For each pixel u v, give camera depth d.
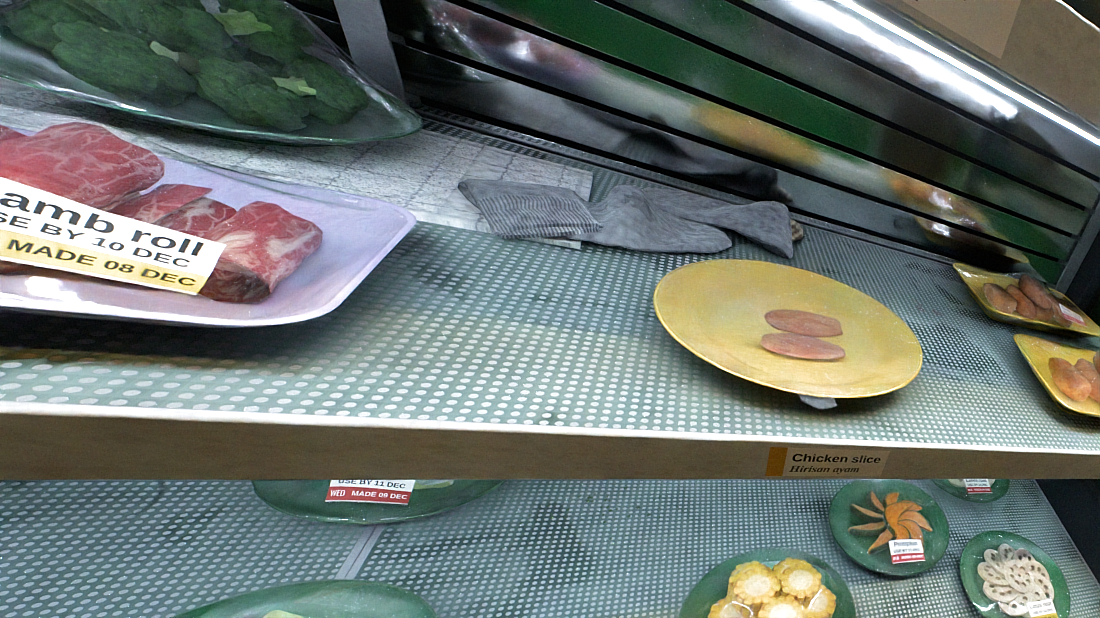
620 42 0.470
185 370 0.203
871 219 0.678
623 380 0.298
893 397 0.405
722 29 0.490
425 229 0.332
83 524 0.377
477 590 0.447
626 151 0.528
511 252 0.350
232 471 0.201
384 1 0.403
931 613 0.624
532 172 0.446
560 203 0.389
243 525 0.415
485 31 0.434
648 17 0.507
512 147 0.477
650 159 0.541
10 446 0.170
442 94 0.451
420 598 0.408
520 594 0.458
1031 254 0.817
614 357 0.310
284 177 0.310
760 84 0.531
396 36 0.427
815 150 0.594
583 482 0.571
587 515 0.542
